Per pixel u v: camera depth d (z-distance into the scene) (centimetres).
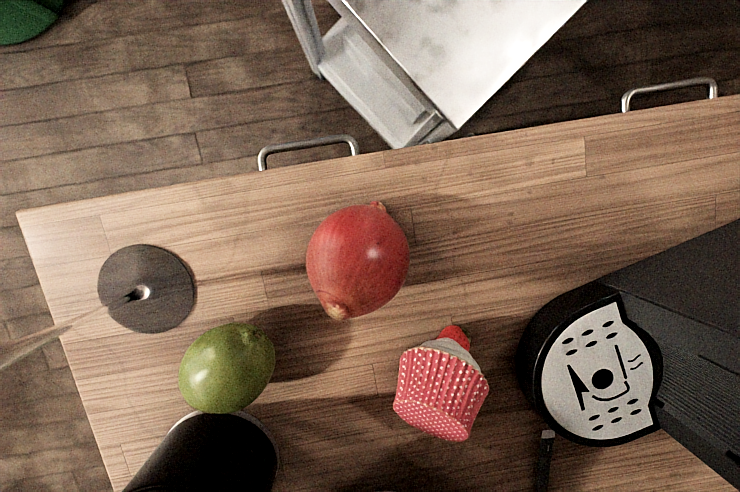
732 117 26.2
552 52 105.4
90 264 25.4
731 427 21.3
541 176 26.1
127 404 27.4
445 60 41.7
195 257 25.7
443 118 44.2
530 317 28.1
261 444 26.7
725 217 27.6
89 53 98.3
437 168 25.6
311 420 28.6
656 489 31.8
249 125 104.1
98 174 104.1
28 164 102.5
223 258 25.9
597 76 107.4
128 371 26.9
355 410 28.6
